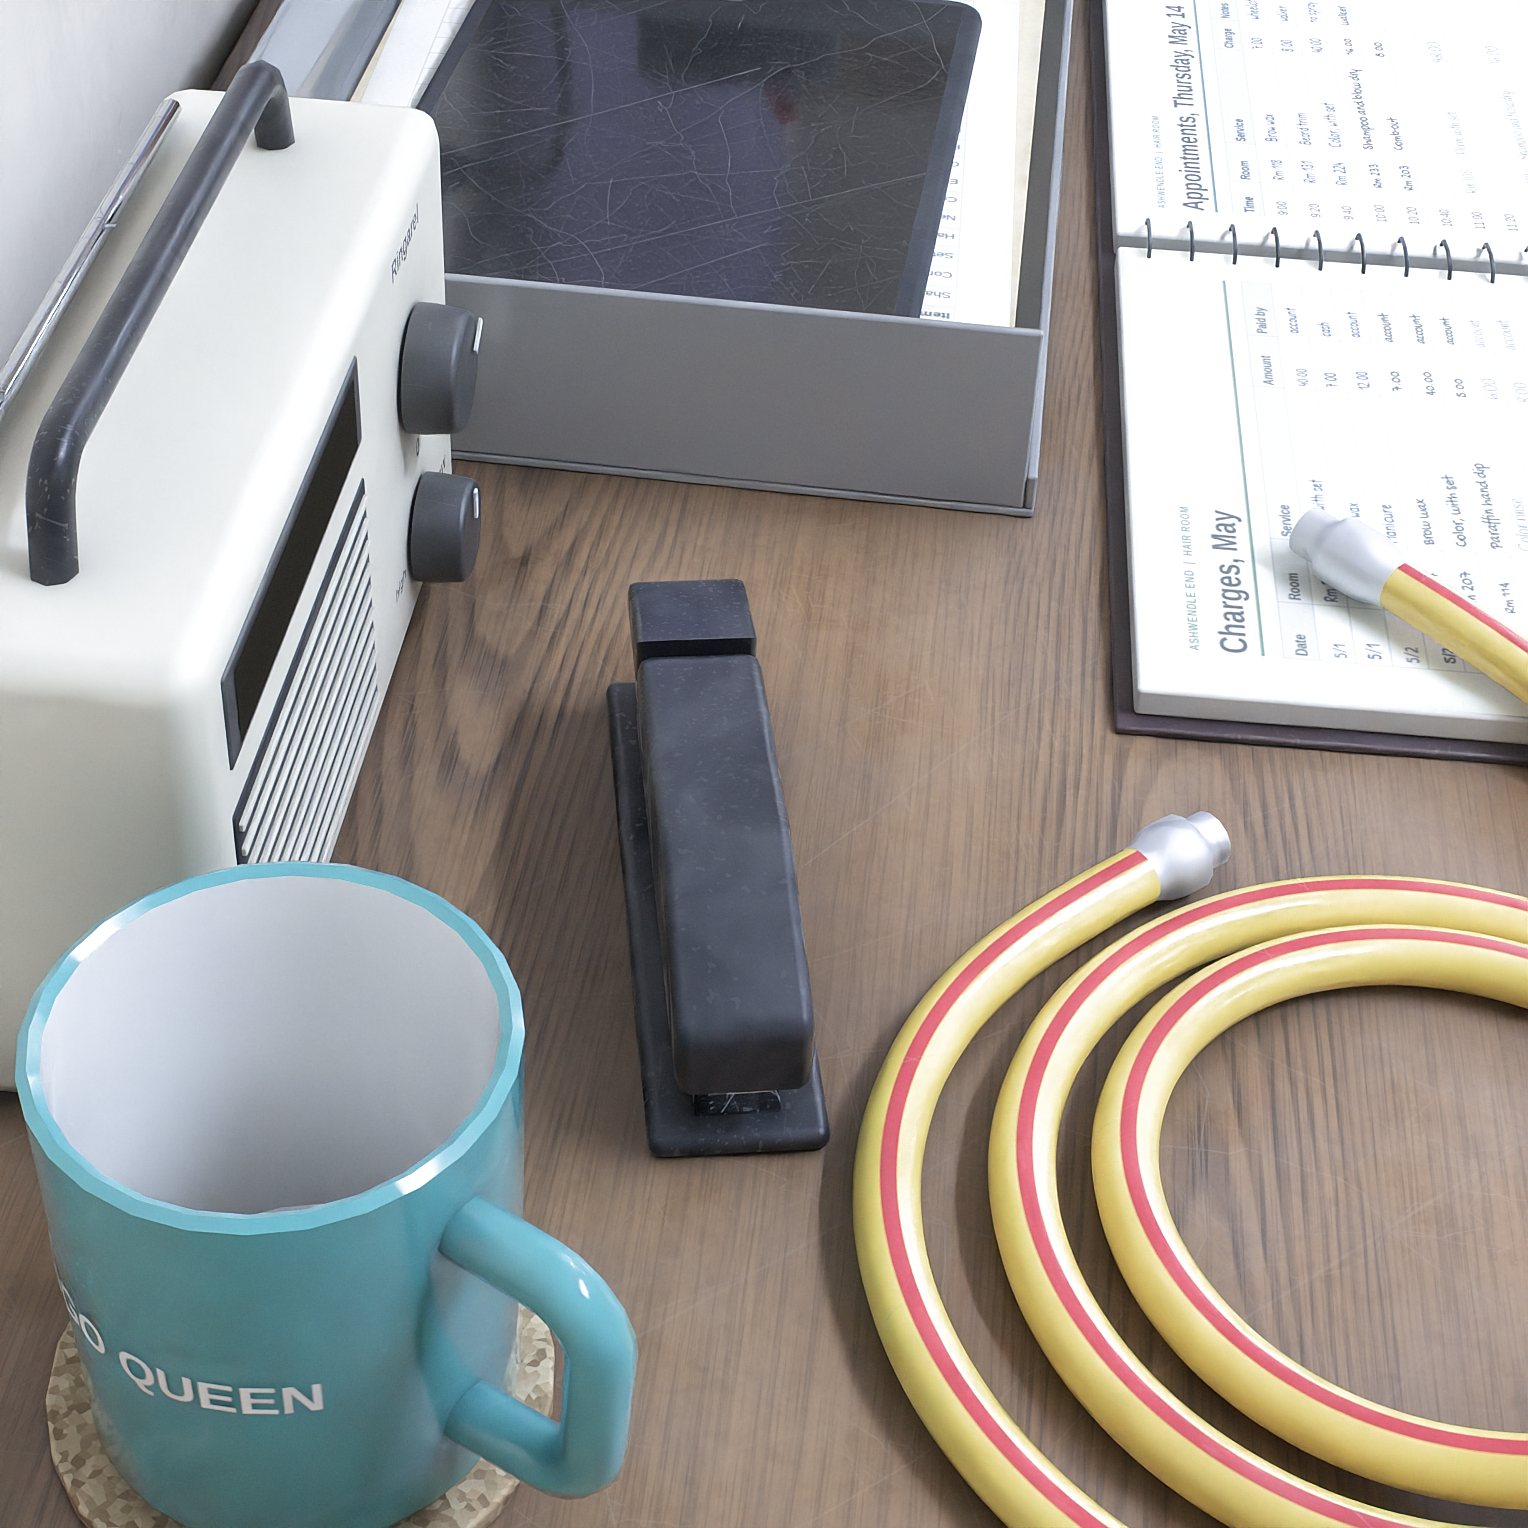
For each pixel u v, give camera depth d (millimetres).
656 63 917
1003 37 958
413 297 654
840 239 829
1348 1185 567
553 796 653
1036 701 687
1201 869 622
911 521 745
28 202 774
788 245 826
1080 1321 521
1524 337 809
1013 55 947
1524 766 673
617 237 826
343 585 599
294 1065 516
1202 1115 580
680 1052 545
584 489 752
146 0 865
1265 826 653
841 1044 593
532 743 668
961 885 634
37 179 780
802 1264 546
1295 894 615
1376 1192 565
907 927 622
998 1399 522
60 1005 465
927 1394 510
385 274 619
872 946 617
